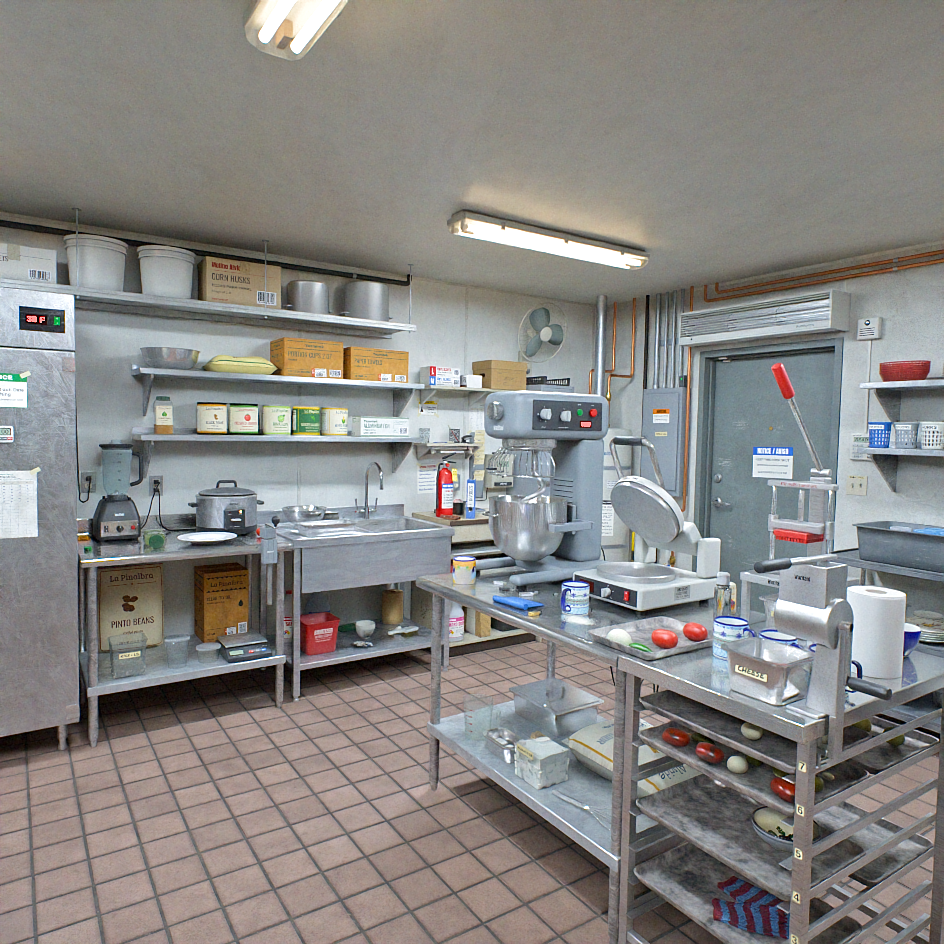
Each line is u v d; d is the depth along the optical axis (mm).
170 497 3911
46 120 2368
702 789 1996
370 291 4210
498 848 2456
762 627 2155
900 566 3383
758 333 4253
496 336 5078
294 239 3807
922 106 2151
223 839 2479
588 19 1727
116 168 2800
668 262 4162
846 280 3997
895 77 1981
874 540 3467
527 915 2121
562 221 3388
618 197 3028
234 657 3494
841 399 4032
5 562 2881
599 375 5221
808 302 3986
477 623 4630
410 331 4687
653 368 5203
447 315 4839
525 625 2200
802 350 4281
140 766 2996
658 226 3442
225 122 2354
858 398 3952
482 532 4504
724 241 3688
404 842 2484
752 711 1528
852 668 1762
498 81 2042
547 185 2896
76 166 2787
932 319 3631
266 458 4198
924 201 3012
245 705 3667
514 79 2028
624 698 1937
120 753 3112
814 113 2209
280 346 3993
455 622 4491
